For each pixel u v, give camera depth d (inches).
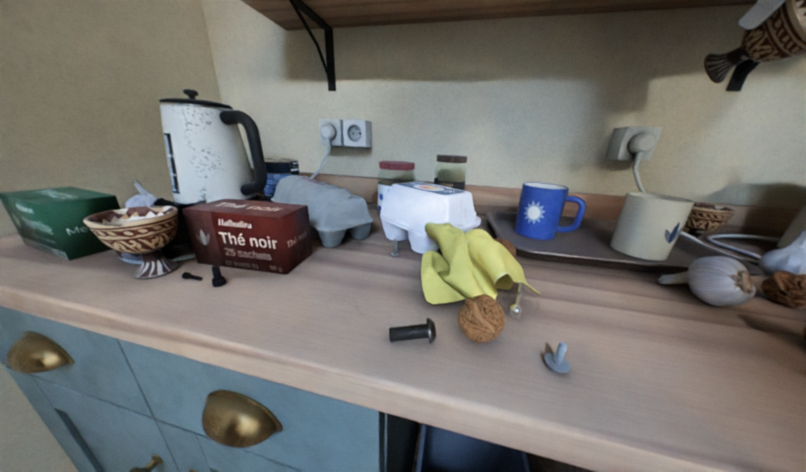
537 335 8.96
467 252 10.18
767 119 18.36
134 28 20.29
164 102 17.31
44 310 10.08
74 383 13.80
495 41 20.56
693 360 8.17
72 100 17.52
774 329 9.84
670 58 18.47
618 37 18.75
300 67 24.88
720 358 8.30
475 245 10.24
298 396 9.31
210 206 12.48
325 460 10.37
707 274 10.78
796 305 11.15
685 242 17.24
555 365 7.46
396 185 17.29
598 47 19.20
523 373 7.42
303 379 7.64
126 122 20.45
